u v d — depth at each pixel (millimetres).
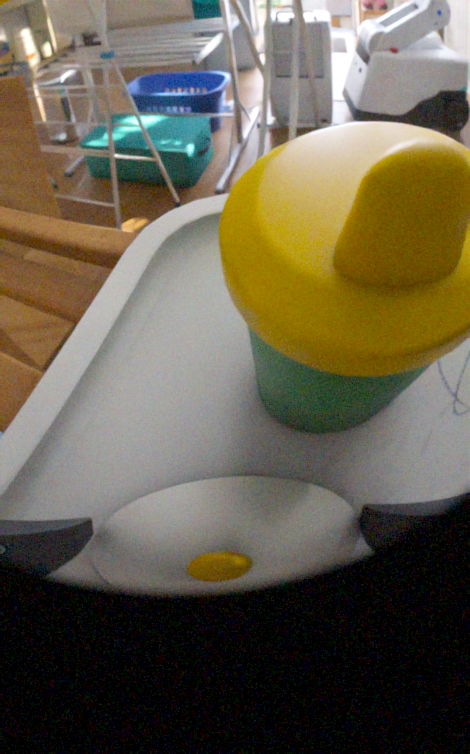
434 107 1400
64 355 119
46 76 1972
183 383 115
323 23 1557
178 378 117
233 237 68
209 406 104
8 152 889
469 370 76
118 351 131
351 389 54
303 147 85
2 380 303
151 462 83
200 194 1464
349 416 66
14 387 296
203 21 1771
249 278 59
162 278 167
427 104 1408
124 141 1567
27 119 815
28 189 911
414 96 1415
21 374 314
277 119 1871
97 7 1385
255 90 2263
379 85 1503
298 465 72
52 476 74
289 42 1655
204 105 1764
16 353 426
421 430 64
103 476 77
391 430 71
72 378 109
